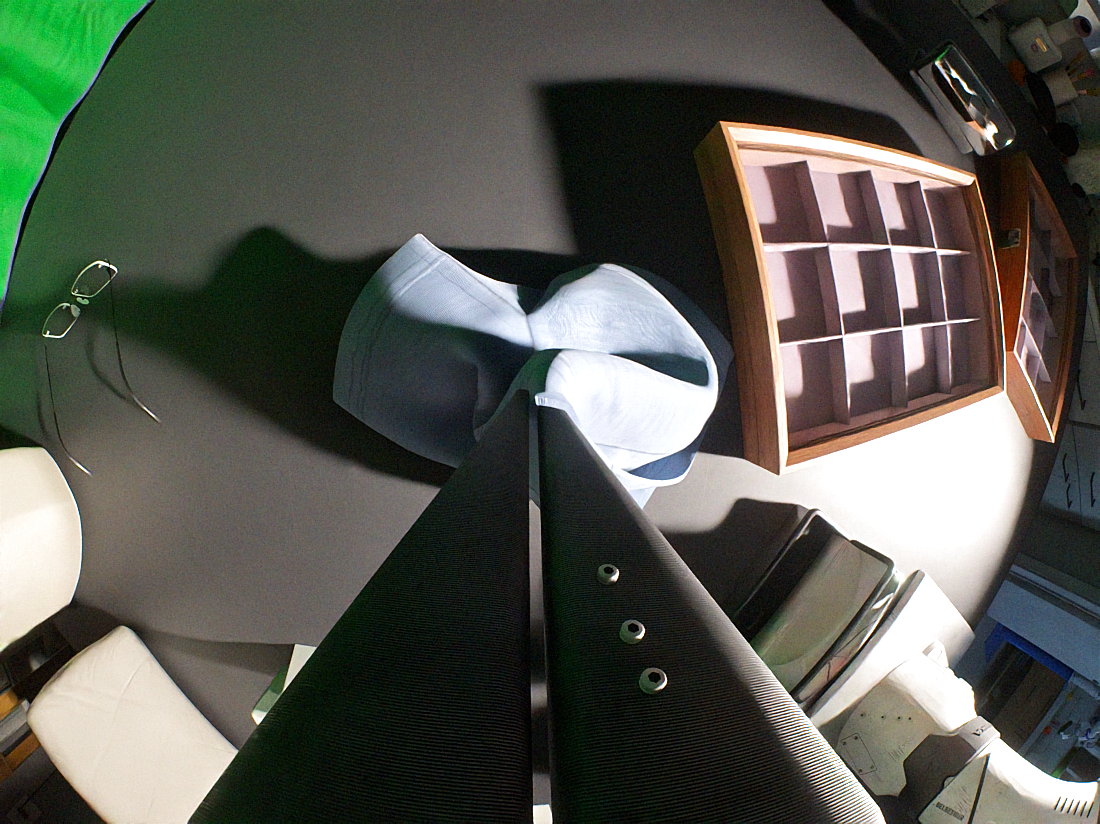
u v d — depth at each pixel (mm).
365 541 226
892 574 168
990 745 122
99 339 196
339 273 206
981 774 105
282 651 235
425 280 162
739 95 201
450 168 201
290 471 218
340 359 181
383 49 186
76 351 194
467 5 184
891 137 207
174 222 191
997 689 1317
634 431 160
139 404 190
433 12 183
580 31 191
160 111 173
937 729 176
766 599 234
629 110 201
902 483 243
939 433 240
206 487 216
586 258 212
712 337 216
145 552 220
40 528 154
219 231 196
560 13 188
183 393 207
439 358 163
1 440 191
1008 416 246
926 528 251
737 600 230
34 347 187
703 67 197
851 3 185
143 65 160
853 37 192
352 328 170
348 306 208
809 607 217
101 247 185
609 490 71
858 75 198
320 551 225
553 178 205
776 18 190
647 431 162
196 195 190
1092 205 290
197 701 241
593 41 192
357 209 201
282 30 175
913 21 186
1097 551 509
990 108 136
